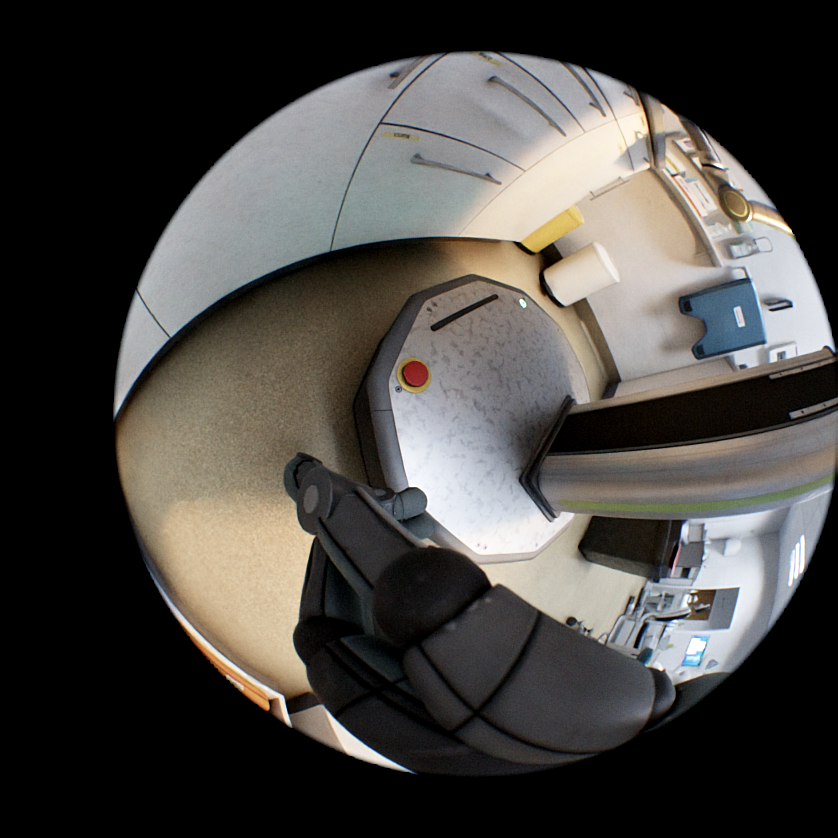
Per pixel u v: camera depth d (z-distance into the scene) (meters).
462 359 0.329
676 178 0.283
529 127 0.165
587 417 0.398
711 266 0.521
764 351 0.453
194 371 0.197
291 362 0.370
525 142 0.217
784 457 0.063
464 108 0.101
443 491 0.279
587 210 0.818
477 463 0.318
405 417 0.264
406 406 0.267
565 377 0.509
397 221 0.380
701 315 0.671
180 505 0.126
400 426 0.258
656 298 0.879
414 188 0.292
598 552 0.817
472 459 0.314
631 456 0.257
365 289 0.492
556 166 0.321
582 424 0.391
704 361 0.829
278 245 0.215
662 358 1.032
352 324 0.467
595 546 0.849
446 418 0.299
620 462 0.264
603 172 0.346
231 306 0.258
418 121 0.112
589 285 0.913
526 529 0.360
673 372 0.979
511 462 0.359
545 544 0.388
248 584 0.200
